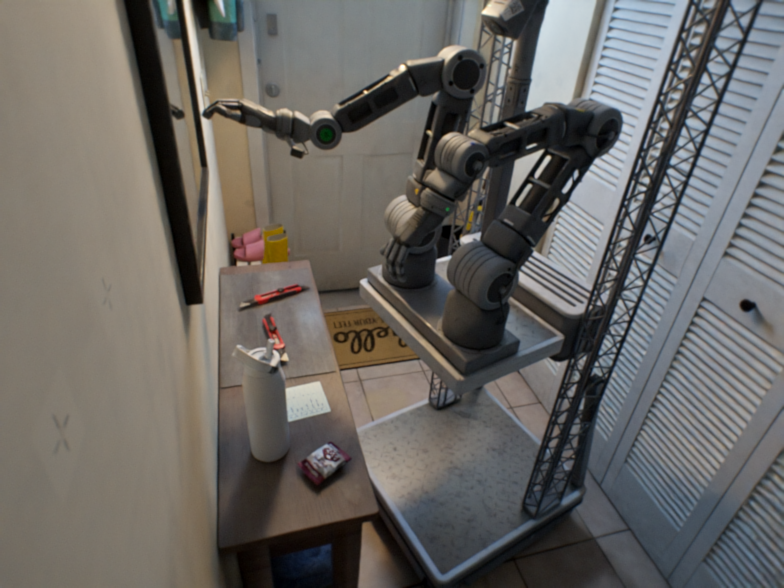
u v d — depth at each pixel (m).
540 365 2.212
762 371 1.240
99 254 0.357
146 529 0.408
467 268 1.040
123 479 0.360
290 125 1.067
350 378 2.314
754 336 1.257
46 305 0.259
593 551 1.699
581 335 1.247
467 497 1.629
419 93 1.101
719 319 1.350
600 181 1.730
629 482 1.737
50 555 0.237
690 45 1.348
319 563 1.170
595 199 1.756
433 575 1.422
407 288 1.295
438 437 1.826
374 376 2.335
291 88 2.242
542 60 1.922
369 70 2.292
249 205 2.341
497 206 1.175
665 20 1.418
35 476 0.229
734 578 1.386
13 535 0.206
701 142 0.997
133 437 0.396
